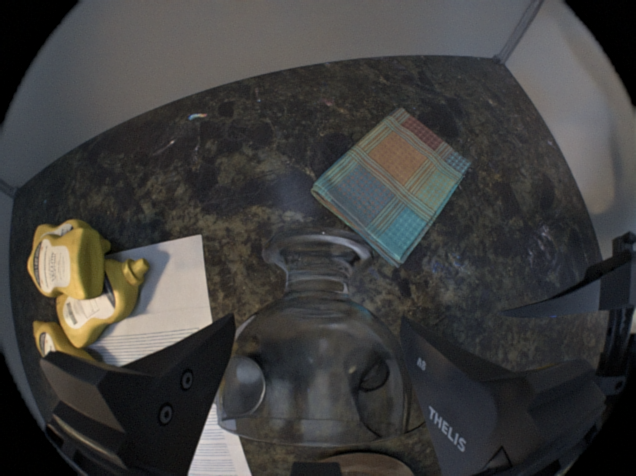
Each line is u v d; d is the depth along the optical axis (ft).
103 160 1.355
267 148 1.397
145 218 1.273
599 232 1.343
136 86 1.229
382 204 1.296
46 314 1.085
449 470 0.214
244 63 1.408
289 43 1.362
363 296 1.226
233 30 1.155
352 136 1.438
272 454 1.014
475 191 1.393
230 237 1.268
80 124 1.235
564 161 1.524
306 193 1.340
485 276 1.272
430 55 1.682
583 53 0.894
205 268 1.225
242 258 1.246
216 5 0.966
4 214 1.108
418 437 1.056
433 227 1.325
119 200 1.292
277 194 1.333
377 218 1.273
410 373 0.341
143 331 1.127
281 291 1.217
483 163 1.447
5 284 1.024
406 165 1.368
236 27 1.143
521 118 1.587
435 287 1.249
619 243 0.302
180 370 0.241
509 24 1.345
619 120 0.851
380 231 1.253
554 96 1.406
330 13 1.212
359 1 1.158
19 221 1.216
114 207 1.280
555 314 0.325
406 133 1.412
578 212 1.418
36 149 1.132
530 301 1.245
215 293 1.199
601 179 1.223
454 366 0.244
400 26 1.383
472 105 1.569
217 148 1.389
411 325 0.354
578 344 1.178
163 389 0.209
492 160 1.458
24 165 1.149
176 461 0.204
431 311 1.219
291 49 1.411
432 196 1.316
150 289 1.182
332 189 1.277
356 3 1.169
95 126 1.328
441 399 0.259
